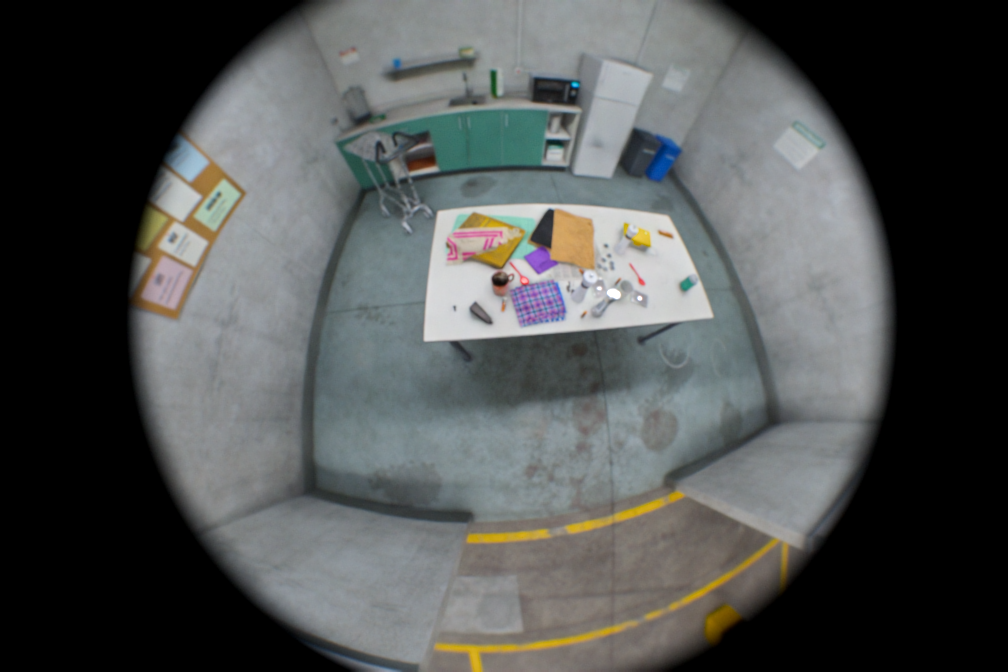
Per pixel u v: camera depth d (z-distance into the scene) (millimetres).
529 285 943
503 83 1615
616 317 938
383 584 464
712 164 1783
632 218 1175
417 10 787
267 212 951
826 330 845
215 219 576
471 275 997
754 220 1458
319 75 967
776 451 853
